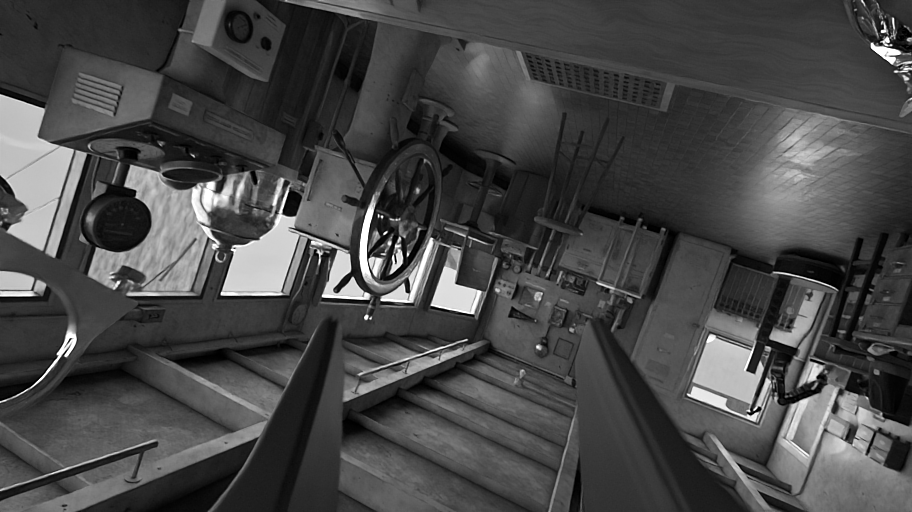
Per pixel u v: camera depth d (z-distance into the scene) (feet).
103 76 4.042
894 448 11.832
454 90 11.114
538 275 21.665
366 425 10.242
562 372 21.603
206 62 4.576
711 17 0.825
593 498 0.267
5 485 5.578
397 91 7.556
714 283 18.570
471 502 8.744
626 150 11.132
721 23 0.832
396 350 17.263
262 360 12.009
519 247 21.286
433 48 7.847
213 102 4.343
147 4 7.477
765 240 15.394
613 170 13.296
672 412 20.223
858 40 0.757
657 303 19.117
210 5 4.262
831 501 14.129
